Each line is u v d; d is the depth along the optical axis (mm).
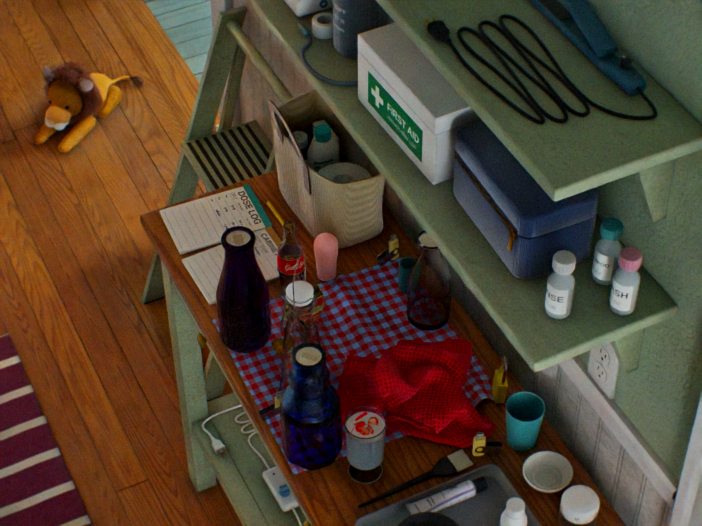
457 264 2100
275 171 2969
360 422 2351
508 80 1900
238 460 3154
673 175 1949
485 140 2110
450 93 2176
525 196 2023
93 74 4390
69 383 3629
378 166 2264
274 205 2895
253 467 3140
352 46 2428
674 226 1987
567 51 1955
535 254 2040
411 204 2190
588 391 2349
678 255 2000
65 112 4240
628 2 1915
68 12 4789
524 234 2013
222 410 3254
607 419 2330
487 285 2066
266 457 3160
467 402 2483
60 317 3791
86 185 4165
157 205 4104
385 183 2935
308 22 2524
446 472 2417
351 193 2696
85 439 3502
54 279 3892
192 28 4718
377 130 2312
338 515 2361
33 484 3392
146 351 3707
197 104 3496
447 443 2459
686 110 1867
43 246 3984
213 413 3248
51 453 3456
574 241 2060
